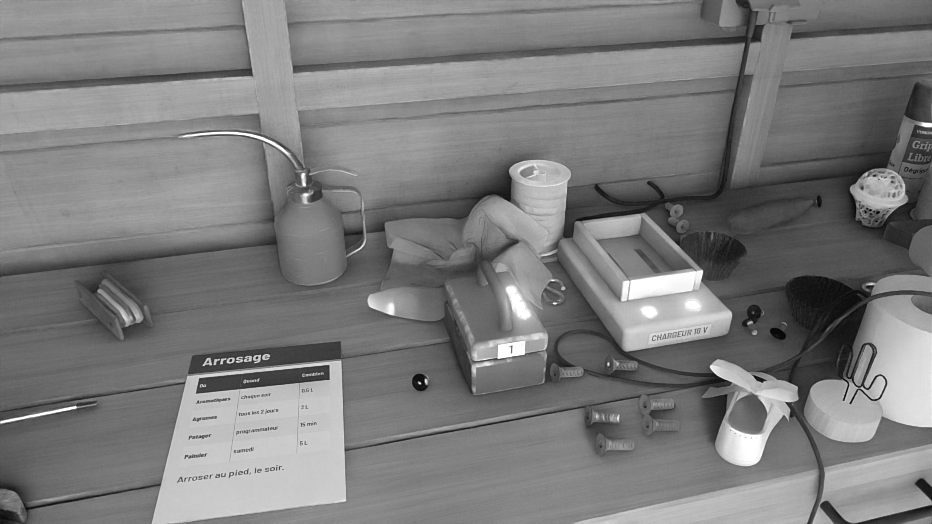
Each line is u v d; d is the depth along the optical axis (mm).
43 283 850
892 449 634
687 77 971
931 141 997
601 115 1004
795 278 806
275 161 883
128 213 904
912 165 1017
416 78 877
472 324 682
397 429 651
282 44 816
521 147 997
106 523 563
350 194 968
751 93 1008
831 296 808
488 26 901
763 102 1021
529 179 883
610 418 653
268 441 636
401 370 721
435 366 726
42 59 793
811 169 1149
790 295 779
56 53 793
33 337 762
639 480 603
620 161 1050
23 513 559
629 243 875
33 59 791
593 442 639
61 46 791
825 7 1008
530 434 647
